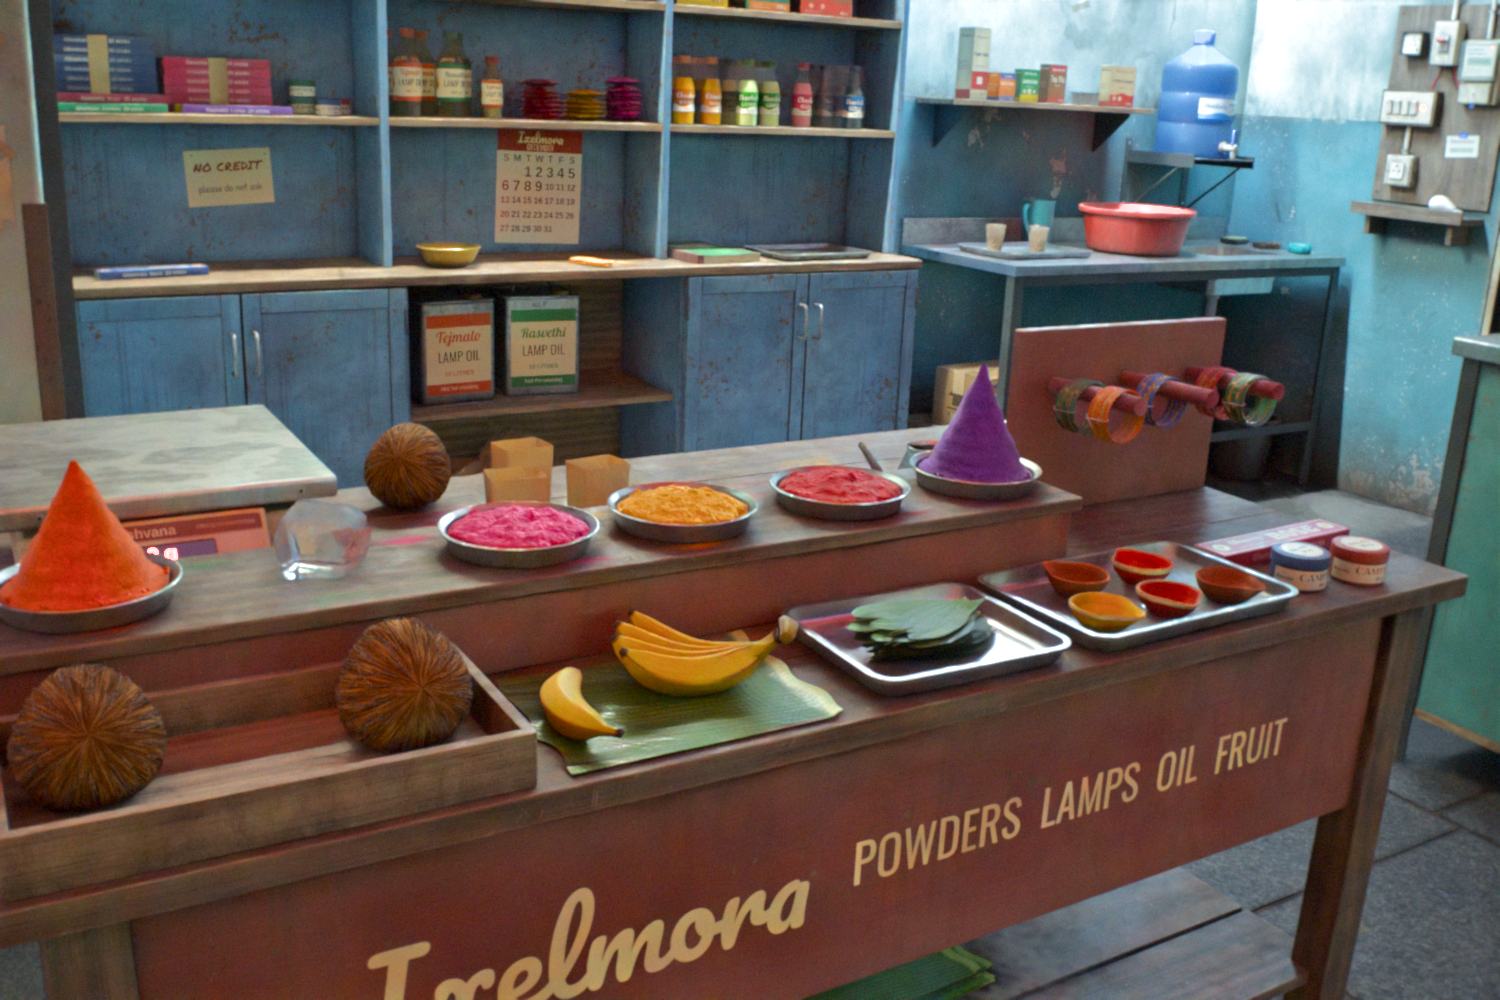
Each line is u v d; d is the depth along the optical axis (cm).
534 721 109.8
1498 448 250.4
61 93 287.4
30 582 102.8
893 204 396.9
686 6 348.5
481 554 119.6
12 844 82.0
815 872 121.6
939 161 430.6
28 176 191.4
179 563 117.8
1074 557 149.7
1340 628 153.1
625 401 358.9
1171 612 136.1
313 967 98.6
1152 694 139.0
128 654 102.1
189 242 324.3
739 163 394.0
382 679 98.8
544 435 385.6
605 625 123.7
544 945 108.6
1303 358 484.1
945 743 125.5
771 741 109.2
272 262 330.1
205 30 313.6
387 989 102.2
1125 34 455.5
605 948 111.8
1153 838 145.7
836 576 135.8
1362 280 459.9
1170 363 178.0
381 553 122.5
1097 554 151.2
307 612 108.5
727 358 366.4
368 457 161.6
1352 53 452.7
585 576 120.6
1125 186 473.1
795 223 408.9
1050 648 124.2
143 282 291.5
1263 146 488.3
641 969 114.4
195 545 124.5
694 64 372.8
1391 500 459.8
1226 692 145.3
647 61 357.4
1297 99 473.6
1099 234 431.2
